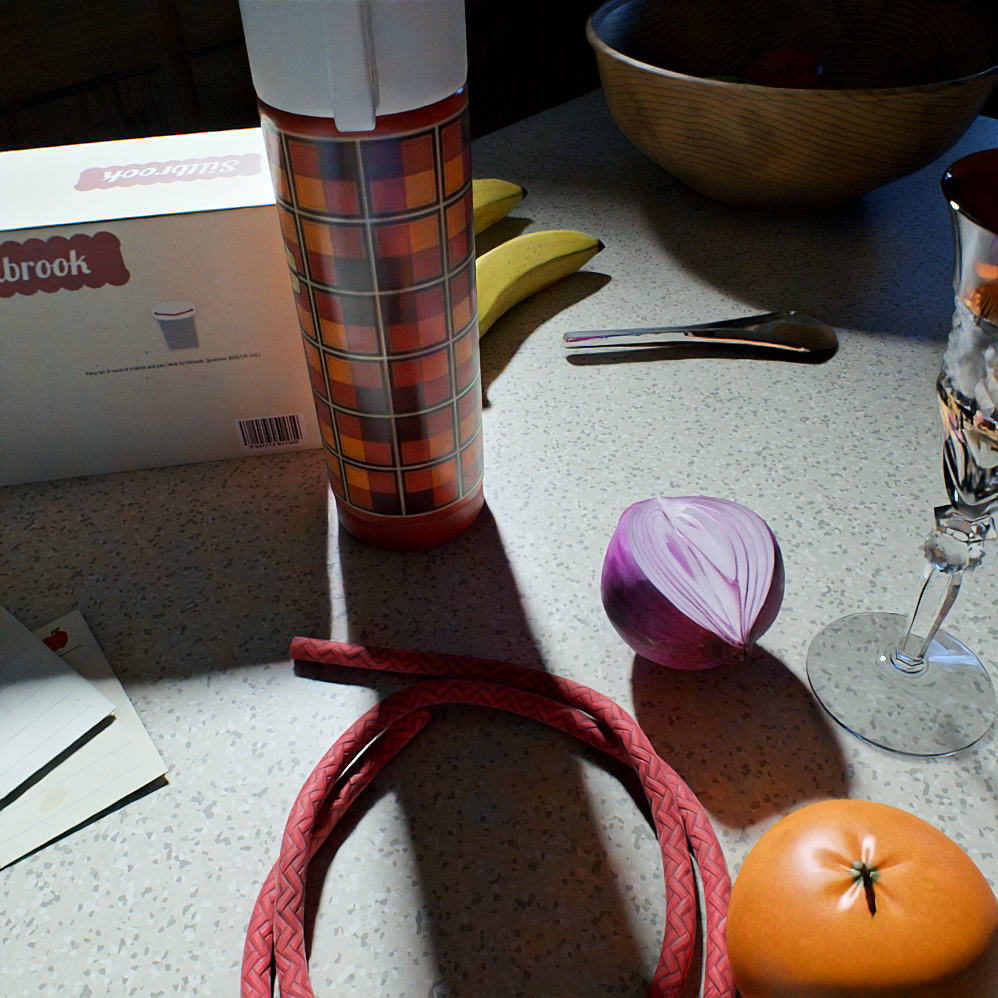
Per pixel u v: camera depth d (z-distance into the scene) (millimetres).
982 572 420
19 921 313
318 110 306
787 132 591
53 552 447
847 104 570
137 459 486
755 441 495
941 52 721
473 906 313
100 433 472
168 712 376
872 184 638
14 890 321
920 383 530
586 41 2366
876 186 650
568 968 298
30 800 346
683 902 303
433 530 433
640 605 348
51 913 315
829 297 604
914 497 459
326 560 437
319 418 412
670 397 527
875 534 440
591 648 393
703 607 350
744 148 610
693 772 348
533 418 516
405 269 344
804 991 241
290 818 319
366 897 317
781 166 613
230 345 452
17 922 313
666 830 320
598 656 390
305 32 291
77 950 306
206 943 306
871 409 513
